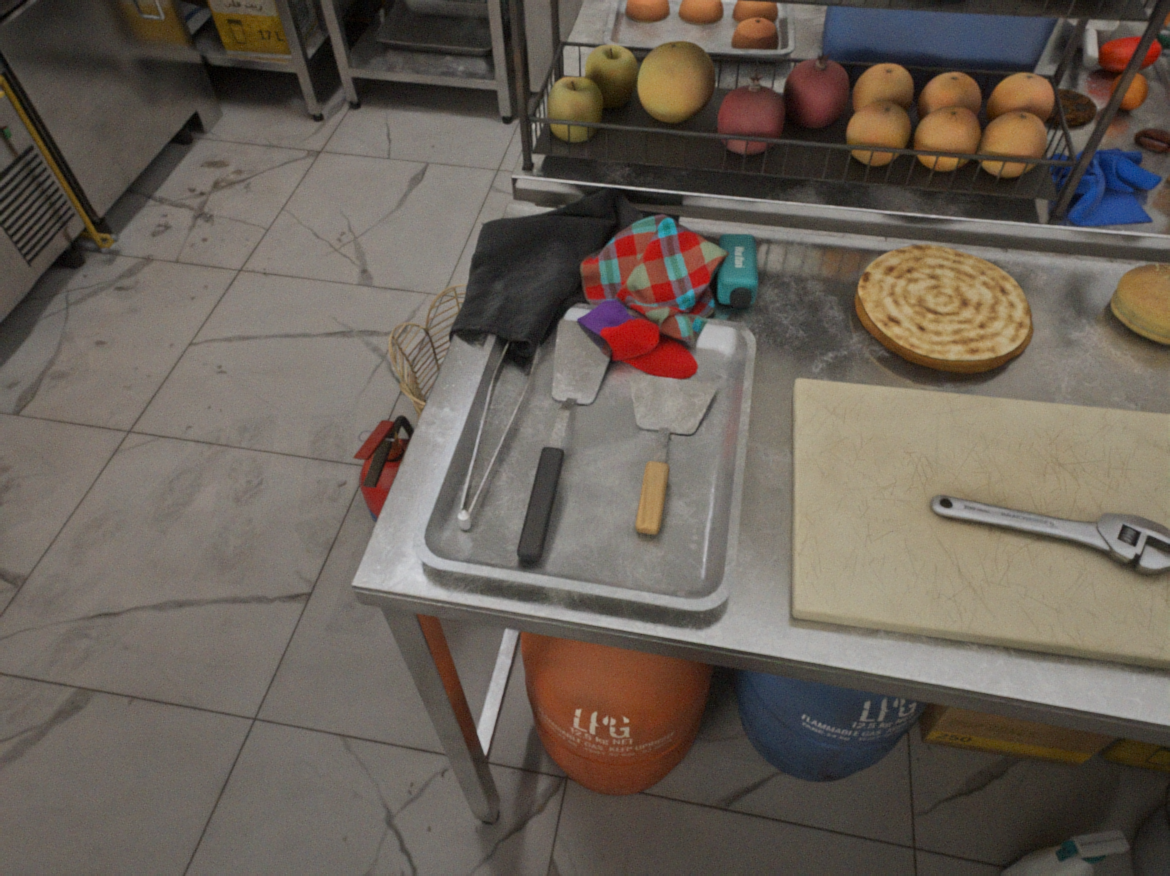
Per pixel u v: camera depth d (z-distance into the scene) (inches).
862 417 34.40
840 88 43.13
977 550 30.43
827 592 29.47
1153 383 36.31
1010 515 30.89
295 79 120.42
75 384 84.15
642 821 57.76
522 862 56.32
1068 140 40.54
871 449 33.36
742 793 58.79
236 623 67.57
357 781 59.76
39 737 62.26
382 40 111.74
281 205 102.07
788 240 42.78
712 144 44.44
